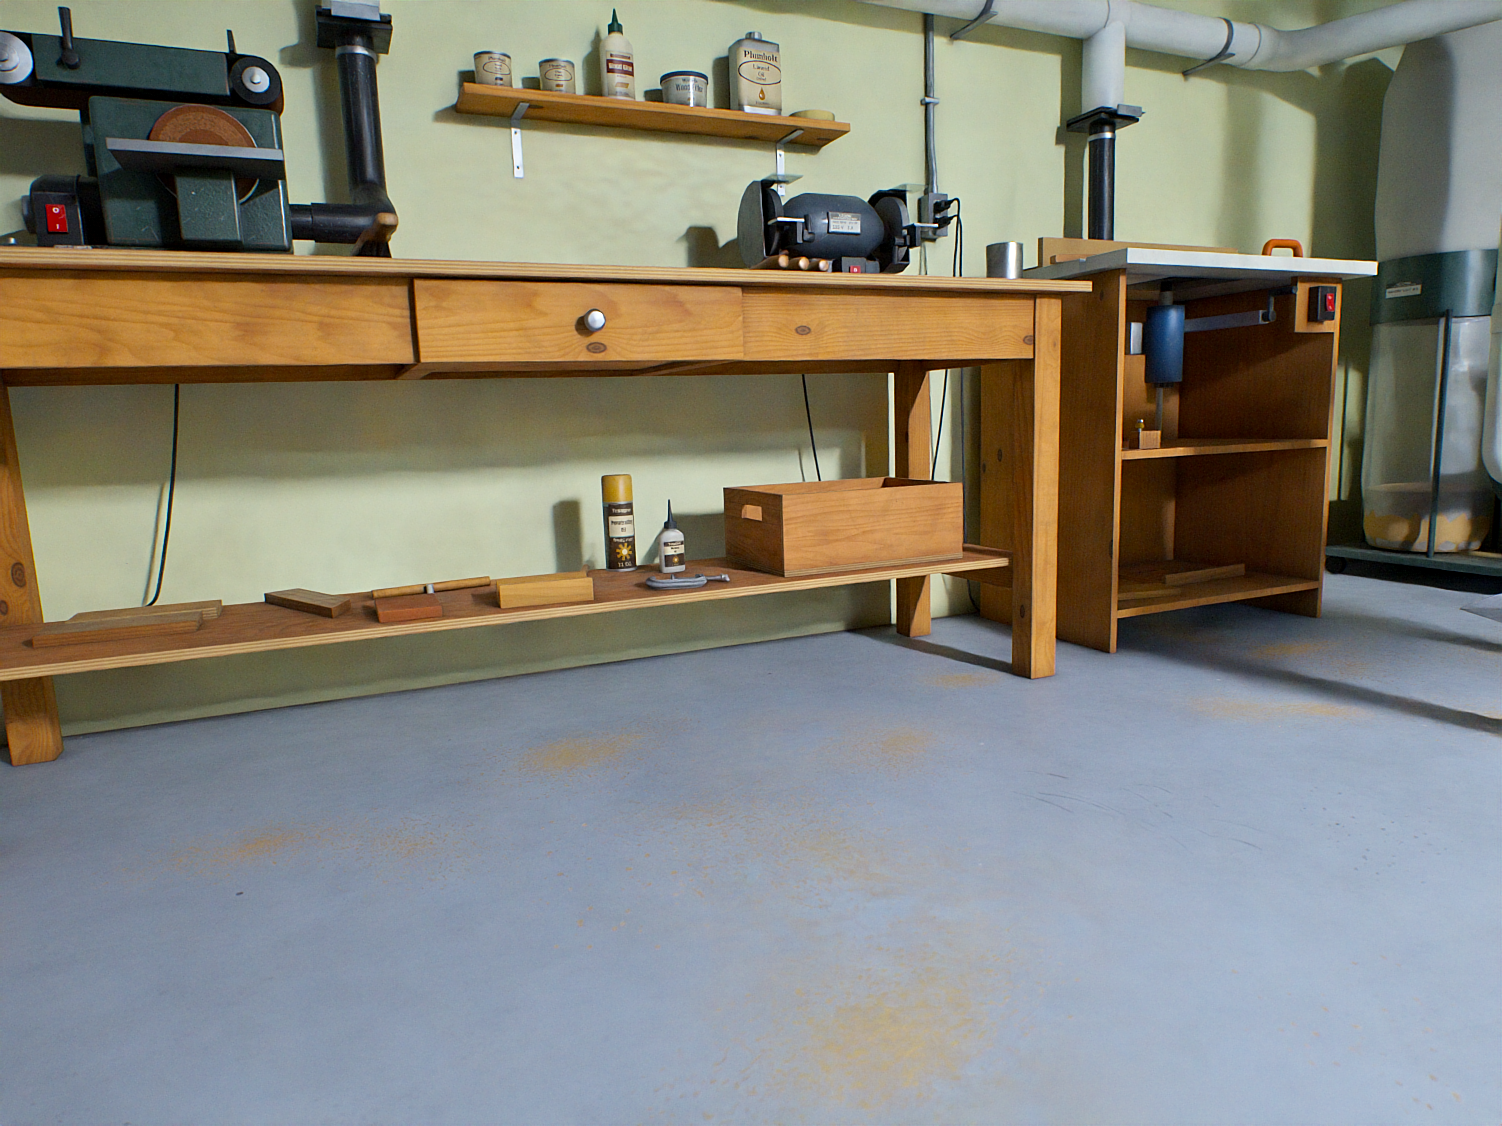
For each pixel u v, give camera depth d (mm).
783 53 2240
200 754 1705
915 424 2333
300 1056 867
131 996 969
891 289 1747
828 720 1778
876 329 1745
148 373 1707
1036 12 2344
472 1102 801
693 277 1544
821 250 2045
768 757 1595
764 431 2350
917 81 2392
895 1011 899
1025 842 1249
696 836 1301
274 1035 899
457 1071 840
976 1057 831
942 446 2569
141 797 1509
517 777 1542
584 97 1945
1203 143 2800
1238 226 2901
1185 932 1022
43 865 1276
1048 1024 877
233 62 1575
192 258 1261
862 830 1302
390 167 1934
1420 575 3008
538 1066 844
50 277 1238
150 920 1121
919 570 1927
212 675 1926
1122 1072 810
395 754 1671
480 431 2075
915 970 970
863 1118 768
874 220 2071
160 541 1857
